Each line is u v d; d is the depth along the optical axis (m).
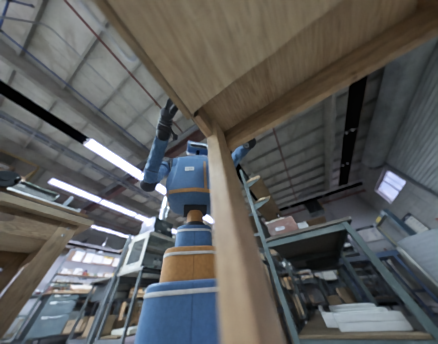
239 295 0.131
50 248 0.712
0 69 2.432
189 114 0.346
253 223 3.151
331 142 3.728
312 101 0.338
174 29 0.242
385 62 0.291
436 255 0.721
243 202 0.275
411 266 2.187
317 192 5.970
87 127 3.283
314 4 0.233
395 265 2.592
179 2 0.221
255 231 3.522
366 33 0.334
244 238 0.185
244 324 0.117
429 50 2.068
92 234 6.391
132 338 2.856
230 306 0.129
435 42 2.005
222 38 0.254
